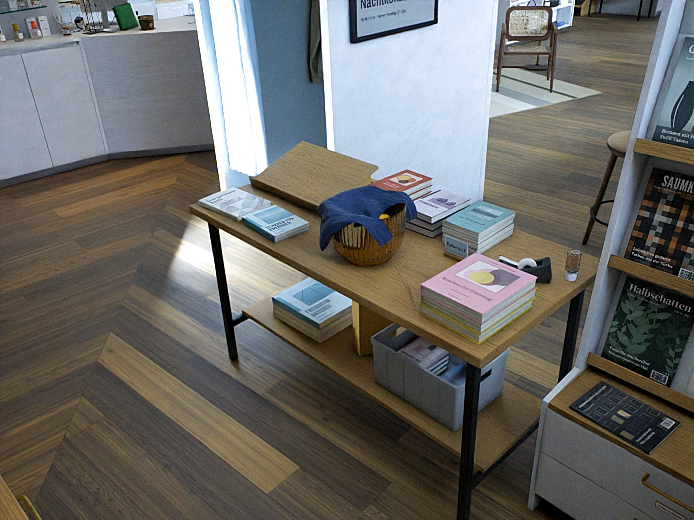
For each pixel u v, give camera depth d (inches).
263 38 153.85
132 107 197.32
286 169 105.22
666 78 66.46
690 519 67.27
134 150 203.68
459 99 146.81
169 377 110.83
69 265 146.41
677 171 69.34
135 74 192.97
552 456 78.29
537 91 255.20
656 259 71.26
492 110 235.96
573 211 161.40
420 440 96.07
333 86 118.90
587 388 77.36
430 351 94.10
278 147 168.22
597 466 73.69
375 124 130.21
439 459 92.77
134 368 113.33
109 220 166.35
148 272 142.40
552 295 74.51
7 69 176.45
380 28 121.05
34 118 185.13
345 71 119.72
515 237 87.14
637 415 72.80
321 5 112.67
